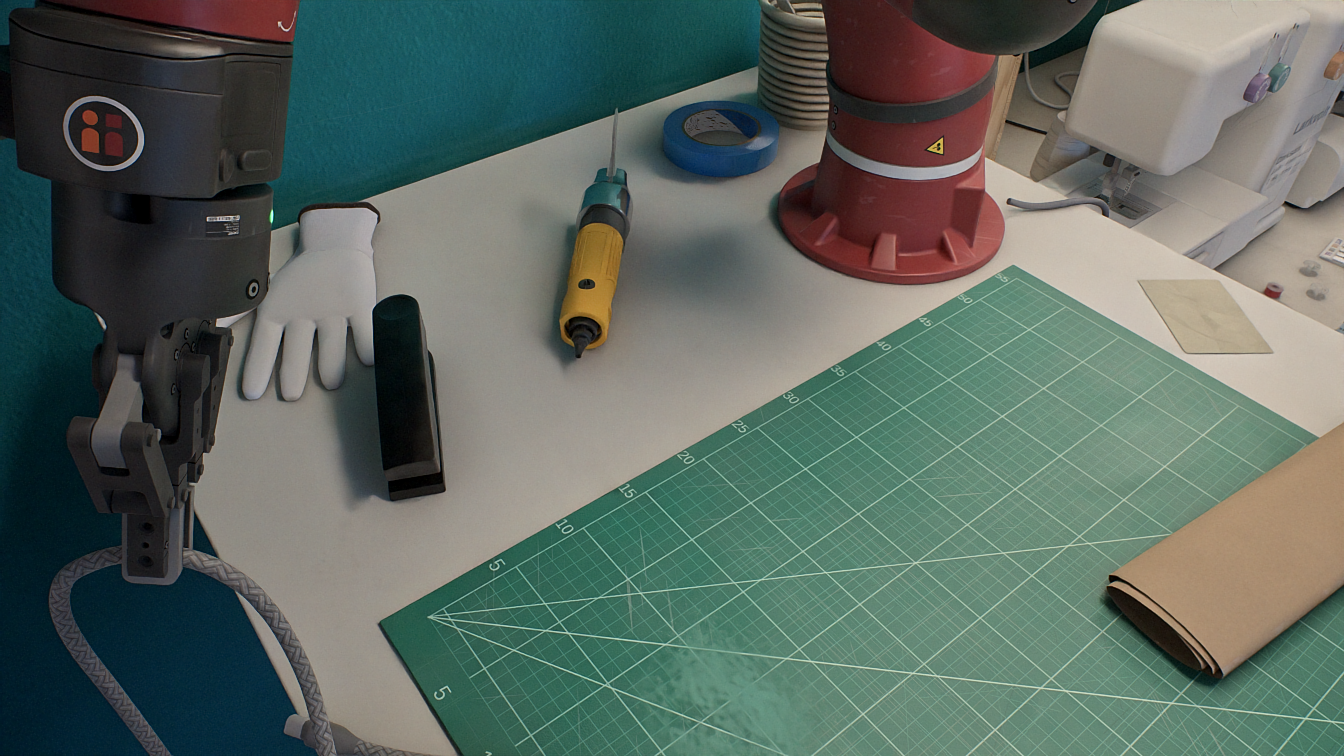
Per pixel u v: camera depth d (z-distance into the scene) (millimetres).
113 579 1024
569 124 1077
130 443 330
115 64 285
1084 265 837
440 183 931
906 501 627
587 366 730
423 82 936
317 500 627
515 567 585
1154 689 527
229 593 1139
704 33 1129
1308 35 1005
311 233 830
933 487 637
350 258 801
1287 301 1113
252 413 688
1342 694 525
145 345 343
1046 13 510
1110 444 668
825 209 849
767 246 854
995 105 1159
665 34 1093
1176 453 662
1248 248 1195
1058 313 780
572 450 663
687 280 815
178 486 384
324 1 835
